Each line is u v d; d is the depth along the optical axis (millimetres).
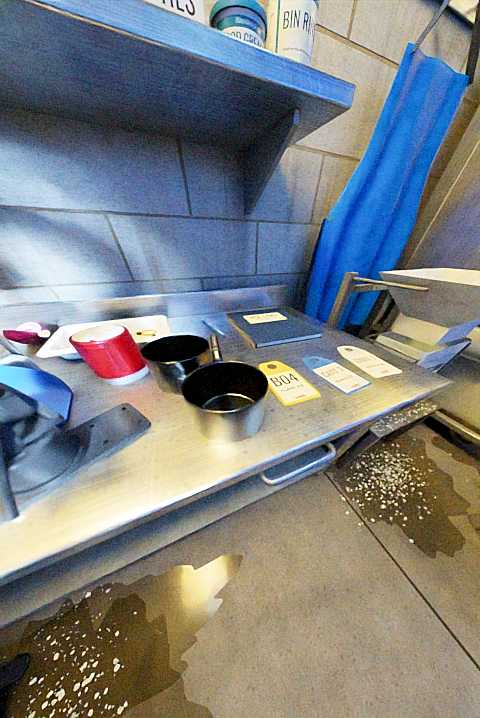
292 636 526
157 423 266
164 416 277
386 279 509
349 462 859
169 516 599
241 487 672
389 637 526
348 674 480
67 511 179
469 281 561
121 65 247
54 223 442
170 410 287
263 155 422
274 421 272
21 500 179
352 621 548
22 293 503
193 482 202
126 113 341
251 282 734
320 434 254
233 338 502
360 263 727
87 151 393
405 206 657
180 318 625
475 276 554
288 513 764
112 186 438
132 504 184
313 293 746
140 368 339
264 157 422
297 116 329
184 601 574
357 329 1254
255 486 676
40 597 461
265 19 270
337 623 545
